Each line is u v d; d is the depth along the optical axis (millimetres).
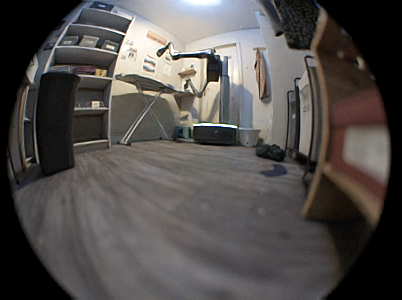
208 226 189
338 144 89
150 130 1793
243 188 338
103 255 85
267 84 1407
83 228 113
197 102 2096
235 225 189
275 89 785
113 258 89
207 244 148
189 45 1924
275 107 826
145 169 469
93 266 57
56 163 259
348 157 63
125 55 1030
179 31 1464
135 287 58
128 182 335
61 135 278
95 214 162
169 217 208
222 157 748
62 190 181
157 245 137
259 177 421
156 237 153
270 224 177
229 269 100
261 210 226
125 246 119
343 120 69
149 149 944
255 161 669
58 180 218
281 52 630
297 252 93
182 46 1918
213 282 82
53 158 241
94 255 76
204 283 81
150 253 119
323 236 93
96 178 321
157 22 1094
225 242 150
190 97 2173
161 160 623
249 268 96
